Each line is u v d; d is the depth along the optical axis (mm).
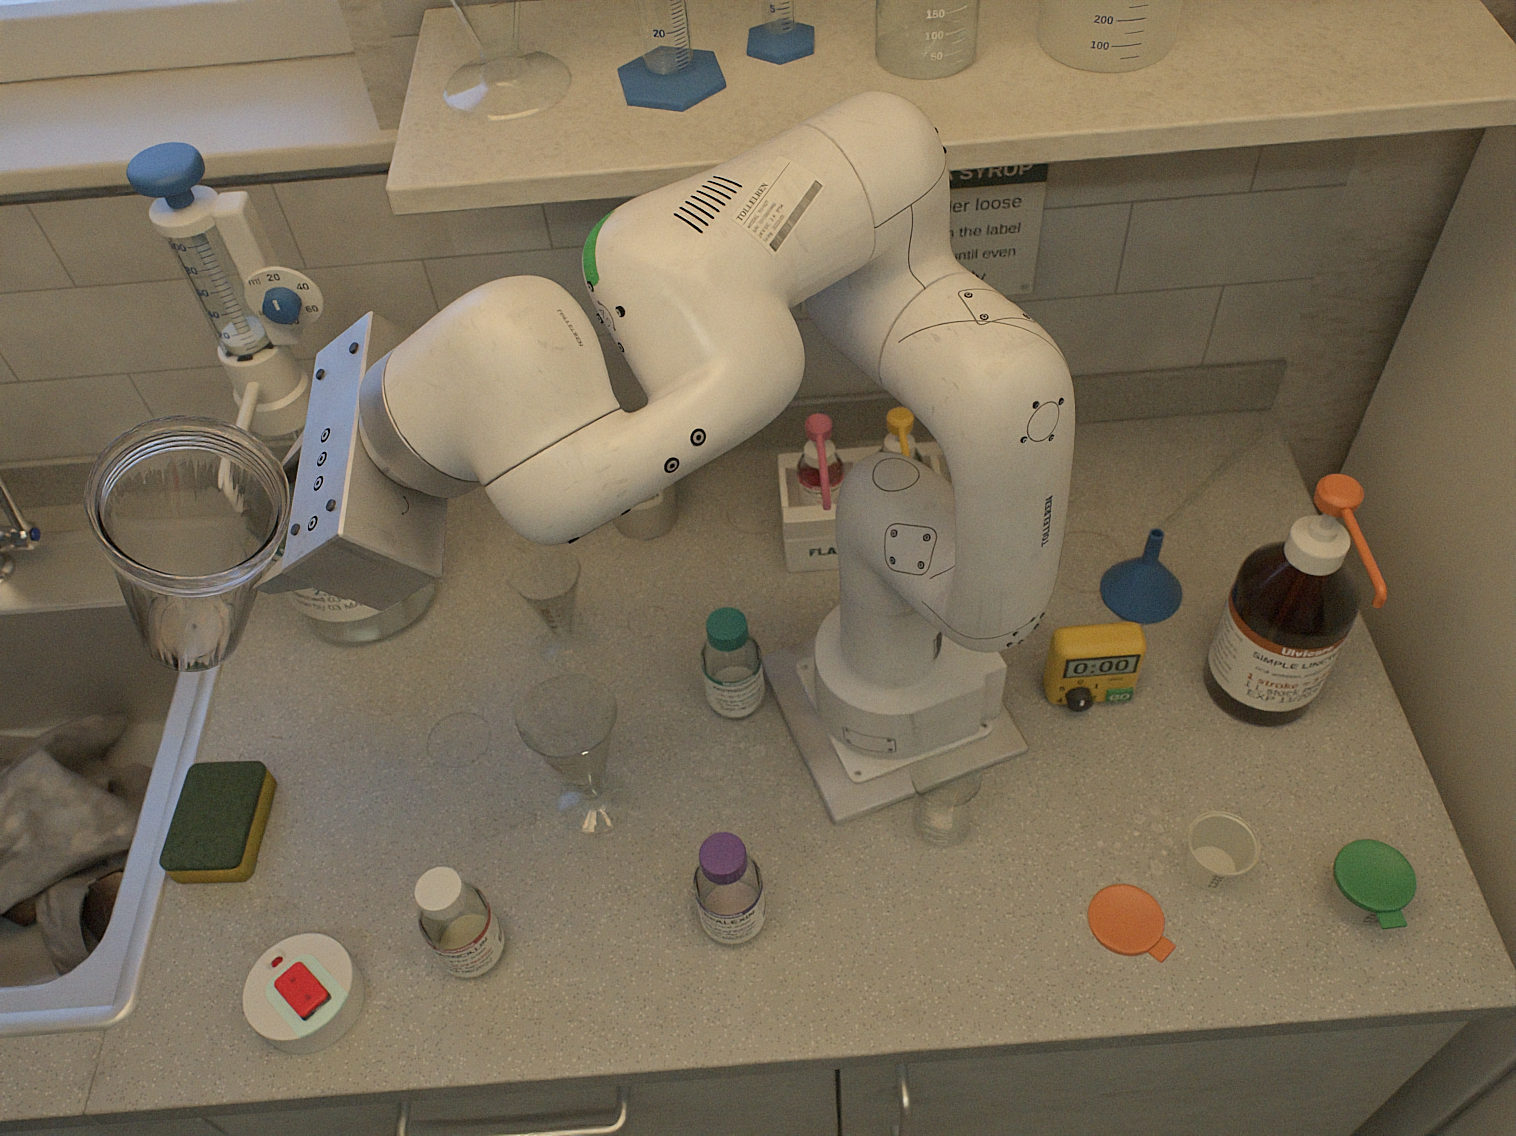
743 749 1084
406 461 606
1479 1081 1139
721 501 1262
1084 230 1123
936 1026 930
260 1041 950
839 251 637
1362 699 1081
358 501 611
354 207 1064
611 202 1074
